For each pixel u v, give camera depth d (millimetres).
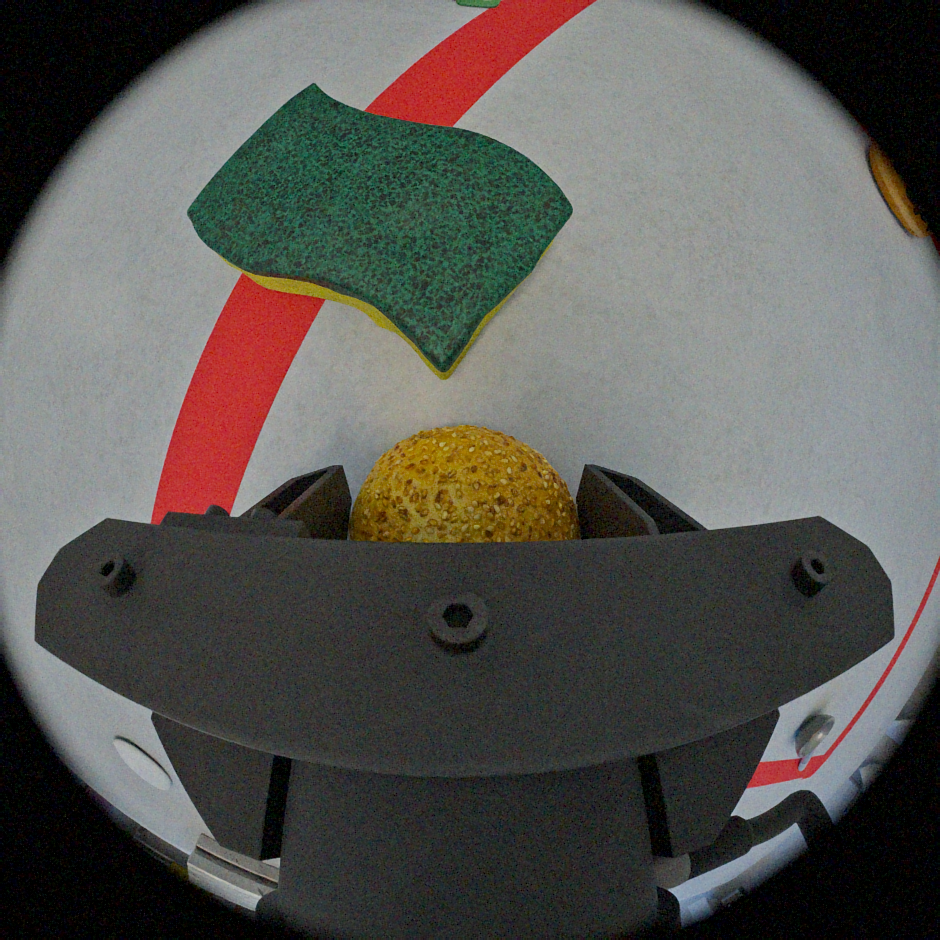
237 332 107
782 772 186
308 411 114
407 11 86
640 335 118
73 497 108
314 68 90
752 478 130
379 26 87
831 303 122
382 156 80
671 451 125
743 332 121
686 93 102
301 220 80
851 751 222
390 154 80
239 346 108
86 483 108
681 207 112
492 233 85
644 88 101
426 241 86
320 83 92
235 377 109
